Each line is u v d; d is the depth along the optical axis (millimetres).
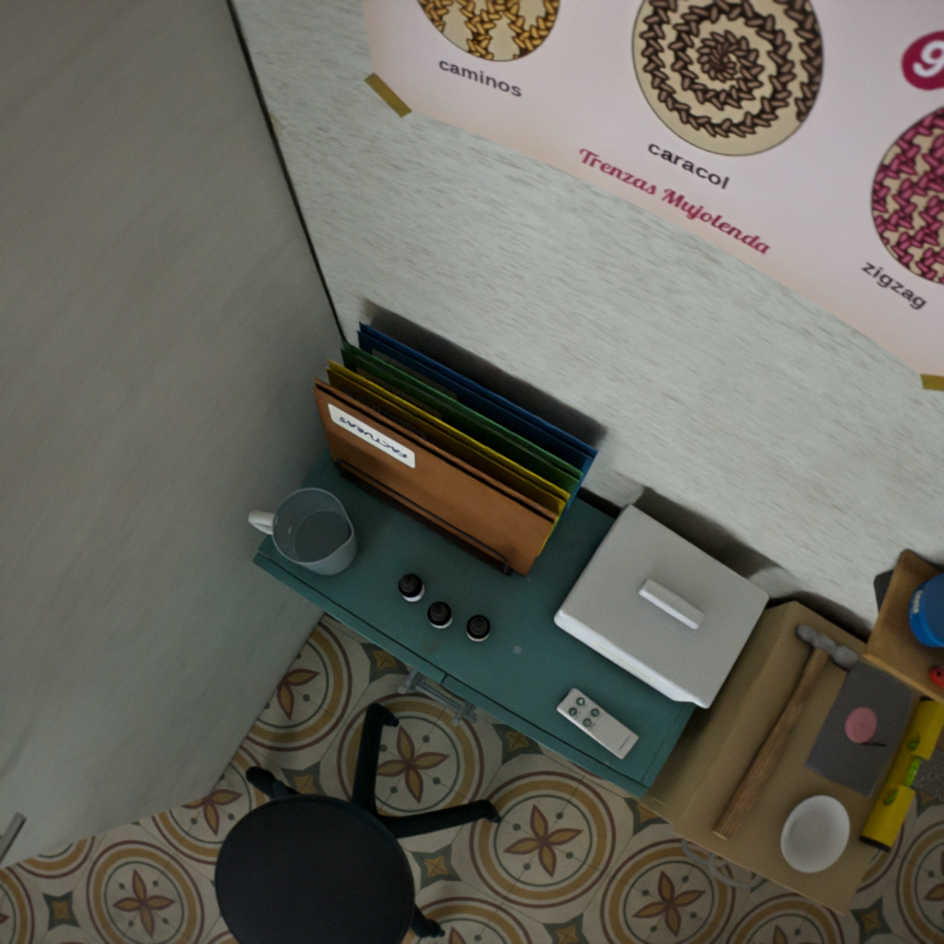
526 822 1591
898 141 278
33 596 620
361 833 1012
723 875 828
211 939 1491
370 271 782
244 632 1277
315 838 1001
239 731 1583
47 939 1477
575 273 568
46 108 363
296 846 995
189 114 489
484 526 902
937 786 1554
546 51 364
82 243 467
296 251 769
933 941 1428
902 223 319
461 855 1569
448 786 1625
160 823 1591
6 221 386
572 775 1625
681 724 913
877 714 807
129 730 989
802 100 294
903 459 503
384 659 1727
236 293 707
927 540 576
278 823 1013
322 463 1042
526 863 1558
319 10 421
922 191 293
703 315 517
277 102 559
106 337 554
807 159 327
